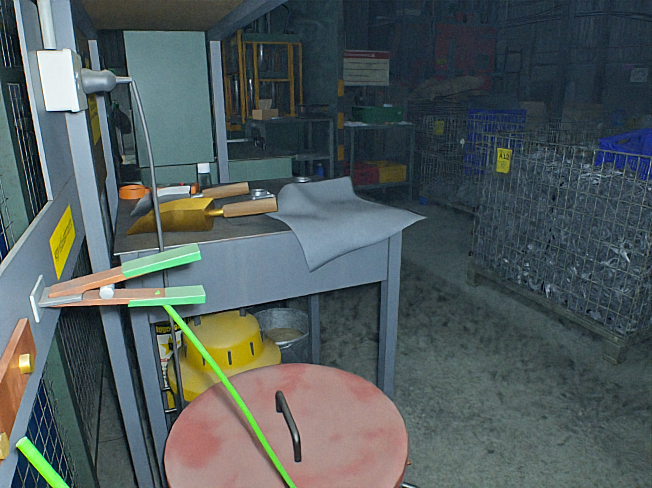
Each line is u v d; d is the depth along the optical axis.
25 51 0.436
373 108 4.383
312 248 0.872
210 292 0.858
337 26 3.918
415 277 2.784
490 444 1.448
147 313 0.817
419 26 8.541
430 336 2.112
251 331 1.149
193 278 0.836
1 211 0.898
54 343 1.018
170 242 0.813
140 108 0.616
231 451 0.687
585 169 1.976
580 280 1.969
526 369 1.844
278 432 0.727
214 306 0.870
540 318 2.260
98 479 1.314
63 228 0.523
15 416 0.252
